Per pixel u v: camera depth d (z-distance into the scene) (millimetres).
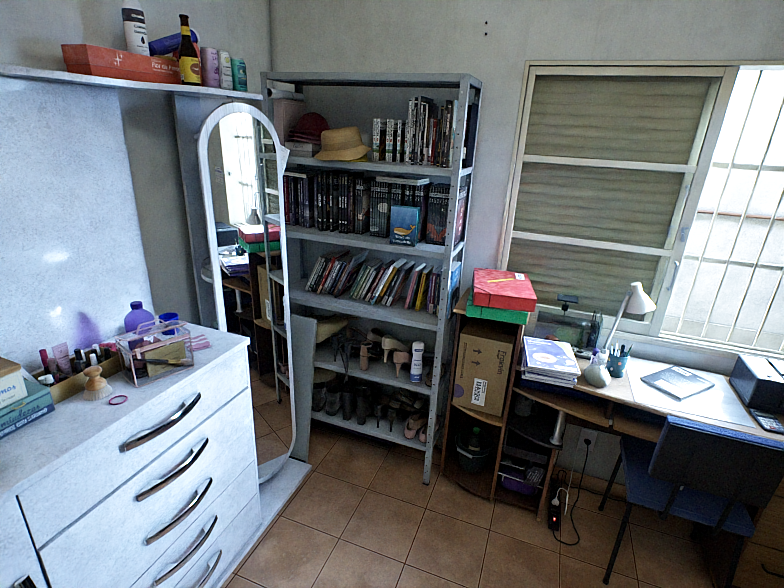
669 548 2039
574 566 1930
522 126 1915
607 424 1766
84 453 1089
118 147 1481
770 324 3394
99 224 1465
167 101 1688
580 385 1784
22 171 1229
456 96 1964
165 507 1385
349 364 2315
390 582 1822
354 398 2409
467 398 2139
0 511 929
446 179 2102
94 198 1434
